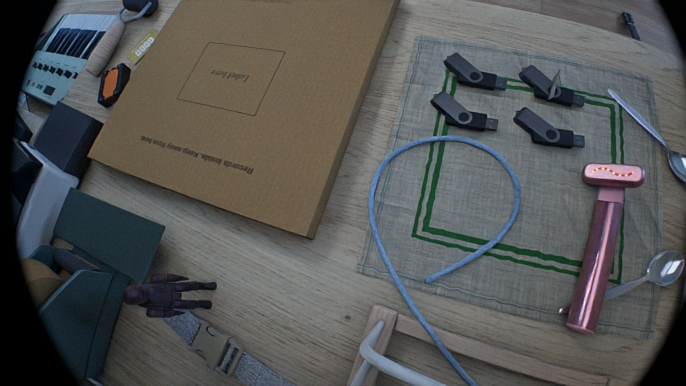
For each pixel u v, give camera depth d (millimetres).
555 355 236
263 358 273
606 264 230
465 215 287
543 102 311
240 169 313
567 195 277
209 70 367
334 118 316
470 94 327
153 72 385
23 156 331
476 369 244
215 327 289
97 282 274
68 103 440
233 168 315
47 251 277
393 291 276
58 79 614
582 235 263
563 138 286
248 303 292
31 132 456
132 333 299
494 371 241
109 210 315
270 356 273
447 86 335
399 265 281
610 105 298
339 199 313
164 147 340
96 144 362
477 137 310
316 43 353
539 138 290
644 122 281
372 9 358
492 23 356
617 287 238
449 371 247
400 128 327
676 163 266
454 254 277
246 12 393
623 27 1325
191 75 370
